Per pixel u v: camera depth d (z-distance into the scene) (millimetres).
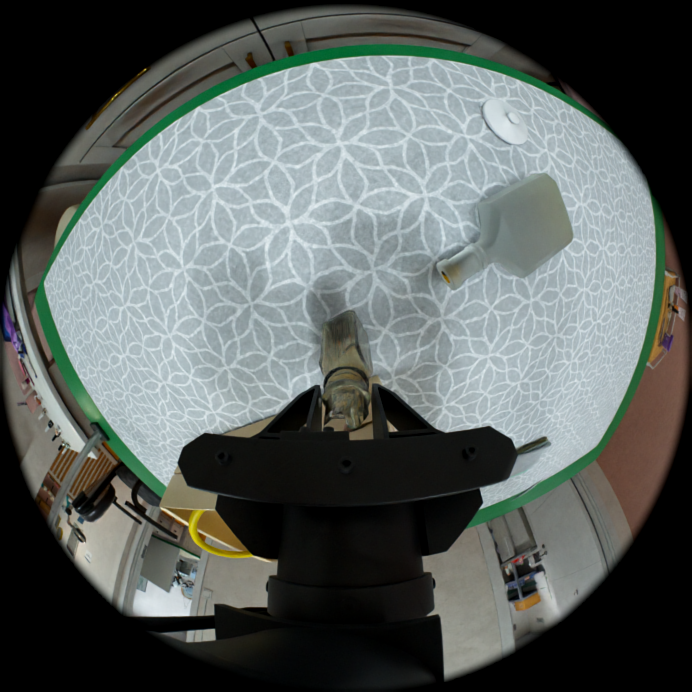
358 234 192
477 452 59
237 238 189
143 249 182
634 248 149
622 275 182
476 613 491
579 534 647
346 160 158
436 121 133
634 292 191
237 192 167
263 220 183
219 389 272
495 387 277
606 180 111
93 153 140
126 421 321
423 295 219
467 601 587
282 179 165
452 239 192
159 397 283
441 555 912
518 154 137
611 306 212
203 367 256
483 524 982
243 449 65
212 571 924
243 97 114
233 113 123
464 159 151
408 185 169
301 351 247
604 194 126
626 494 440
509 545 1871
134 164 126
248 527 69
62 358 253
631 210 114
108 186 129
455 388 275
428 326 235
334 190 172
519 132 115
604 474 753
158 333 233
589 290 204
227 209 175
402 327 235
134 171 131
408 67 97
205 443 66
